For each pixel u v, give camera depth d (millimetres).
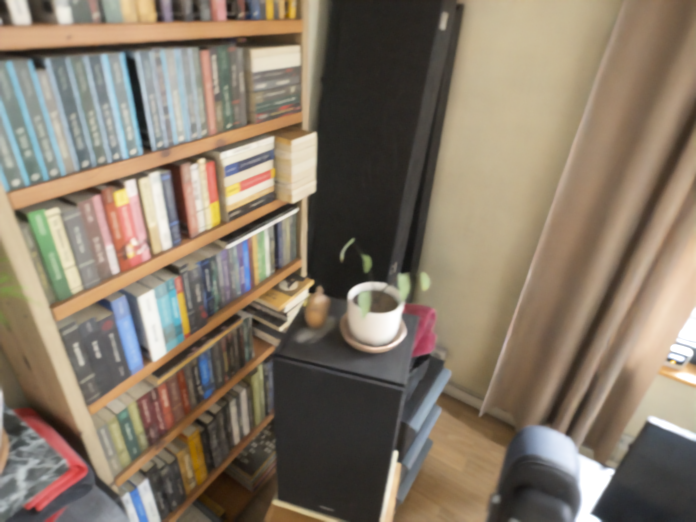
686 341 1669
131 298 944
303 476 1081
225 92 961
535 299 1753
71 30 660
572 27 1369
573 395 1712
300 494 1125
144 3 750
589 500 1309
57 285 778
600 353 1582
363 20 1446
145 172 873
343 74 1537
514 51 1481
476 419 2171
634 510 1154
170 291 997
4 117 629
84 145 740
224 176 1025
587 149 1429
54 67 665
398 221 1592
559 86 1454
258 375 1470
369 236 1674
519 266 1795
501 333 1975
